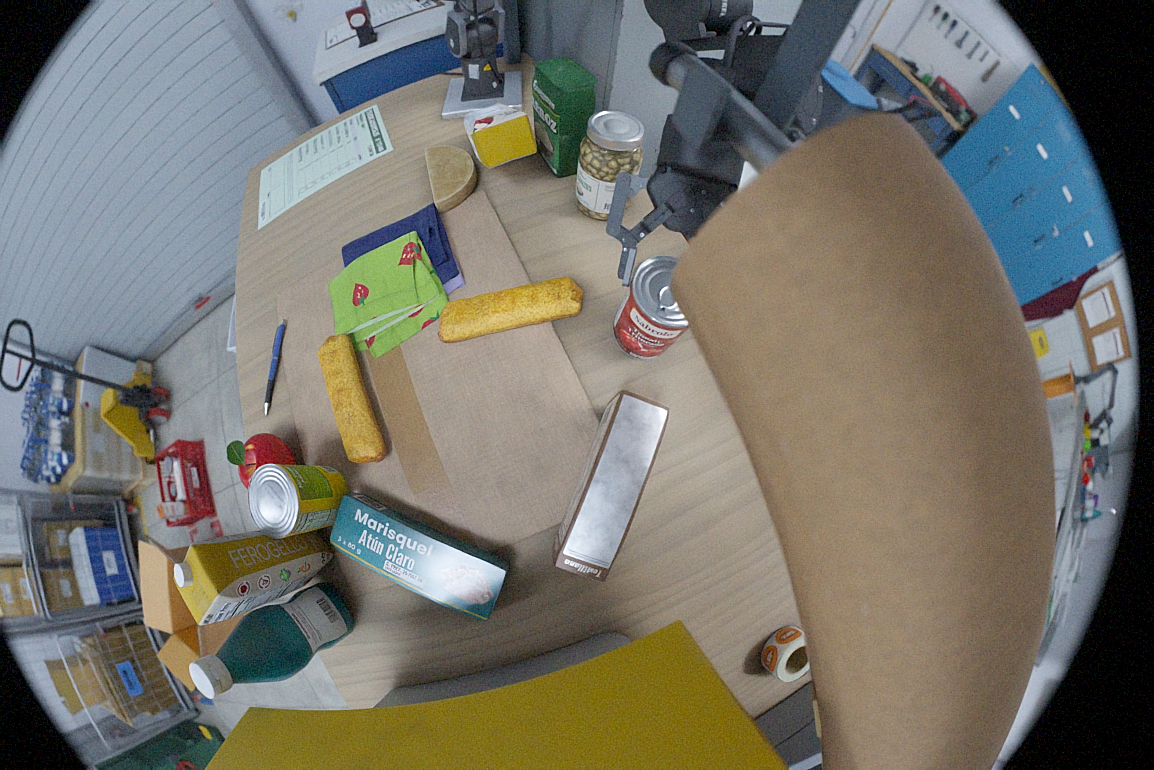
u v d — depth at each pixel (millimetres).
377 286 399
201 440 1279
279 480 272
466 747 126
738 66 154
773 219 75
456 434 381
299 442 380
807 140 62
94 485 821
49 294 452
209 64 441
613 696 141
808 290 73
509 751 119
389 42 458
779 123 117
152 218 747
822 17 57
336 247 446
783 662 275
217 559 189
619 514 280
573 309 386
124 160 454
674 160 226
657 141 636
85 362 805
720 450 376
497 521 361
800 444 87
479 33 345
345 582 346
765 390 95
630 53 398
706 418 385
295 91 796
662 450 378
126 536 973
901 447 58
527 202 452
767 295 84
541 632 335
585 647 306
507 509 363
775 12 300
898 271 54
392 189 467
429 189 463
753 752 75
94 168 356
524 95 516
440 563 318
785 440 92
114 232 625
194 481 1139
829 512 79
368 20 402
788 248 74
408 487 369
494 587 312
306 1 493
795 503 94
